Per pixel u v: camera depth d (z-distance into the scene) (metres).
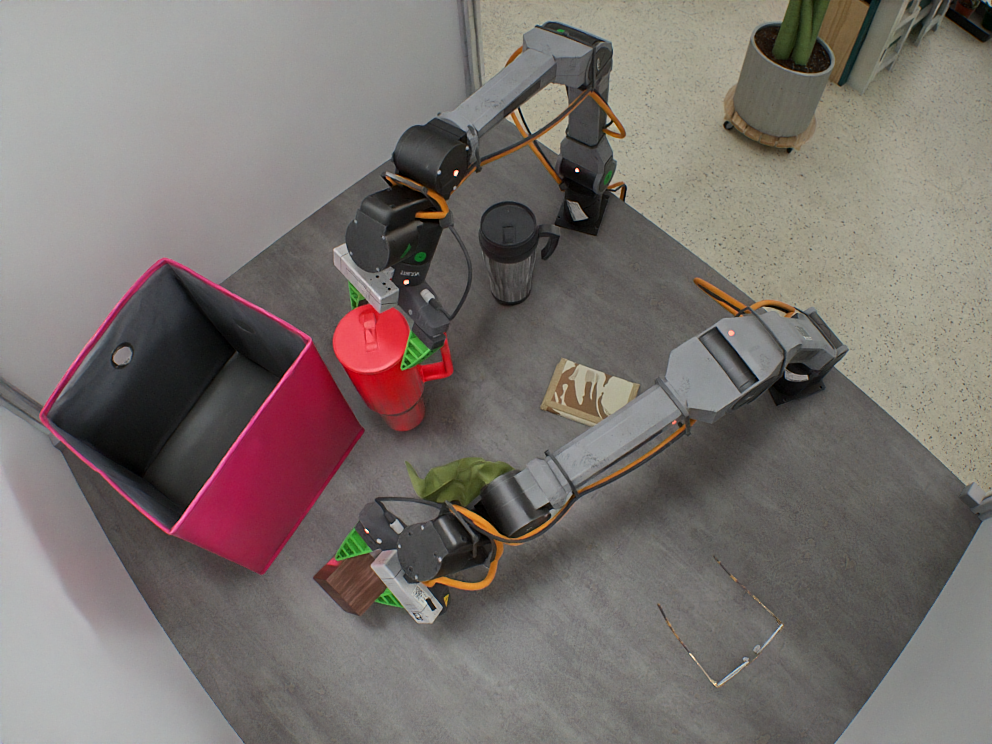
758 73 1.908
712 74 2.354
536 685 0.814
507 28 2.515
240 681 0.823
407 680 0.823
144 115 0.787
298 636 0.852
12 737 0.400
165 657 0.788
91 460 0.710
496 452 0.962
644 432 0.652
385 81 1.080
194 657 0.838
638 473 0.938
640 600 0.858
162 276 0.820
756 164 2.137
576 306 1.066
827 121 2.234
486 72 2.389
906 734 0.607
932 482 0.902
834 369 0.996
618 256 1.107
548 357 1.027
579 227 1.131
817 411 0.966
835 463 0.927
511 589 0.873
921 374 1.762
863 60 2.191
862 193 2.073
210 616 0.865
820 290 1.903
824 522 0.889
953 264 1.933
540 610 0.859
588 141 0.945
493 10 2.579
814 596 0.842
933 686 0.639
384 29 0.993
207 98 0.847
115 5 0.646
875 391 1.747
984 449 1.644
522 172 1.199
